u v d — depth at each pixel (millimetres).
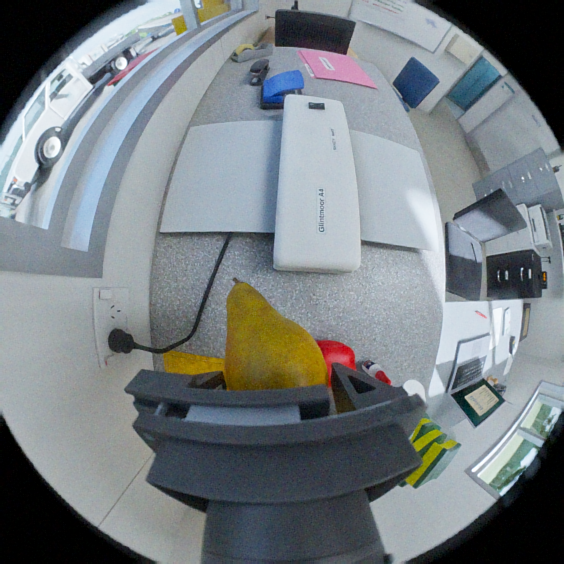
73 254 125
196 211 273
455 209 1279
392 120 329
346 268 238
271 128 283
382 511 189
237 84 322
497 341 490
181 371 290
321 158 238
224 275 303
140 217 255
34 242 64
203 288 301
